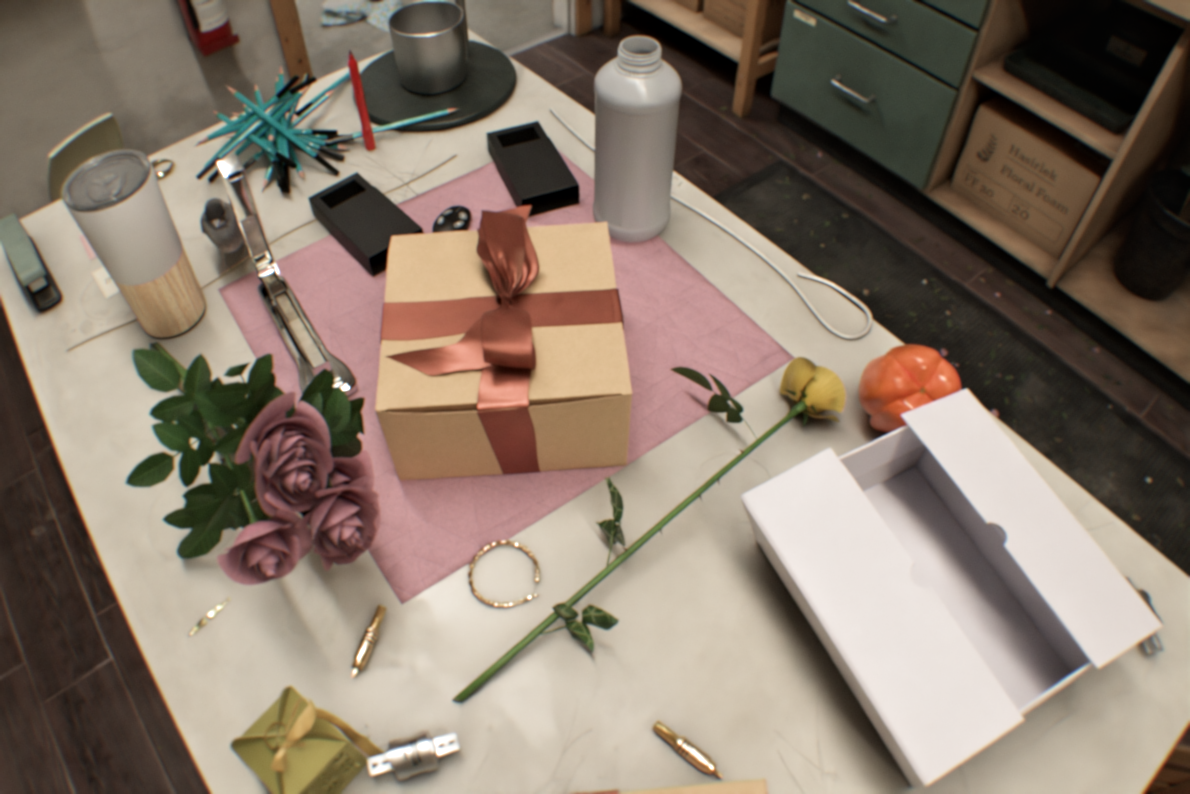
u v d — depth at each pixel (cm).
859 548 57.7
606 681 62.0
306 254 91.0
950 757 48.8
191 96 210.0
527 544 69.3
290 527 58.9
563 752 58.7
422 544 69.2
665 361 81.2
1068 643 60.0
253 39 211.4
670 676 62.2
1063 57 191.6
